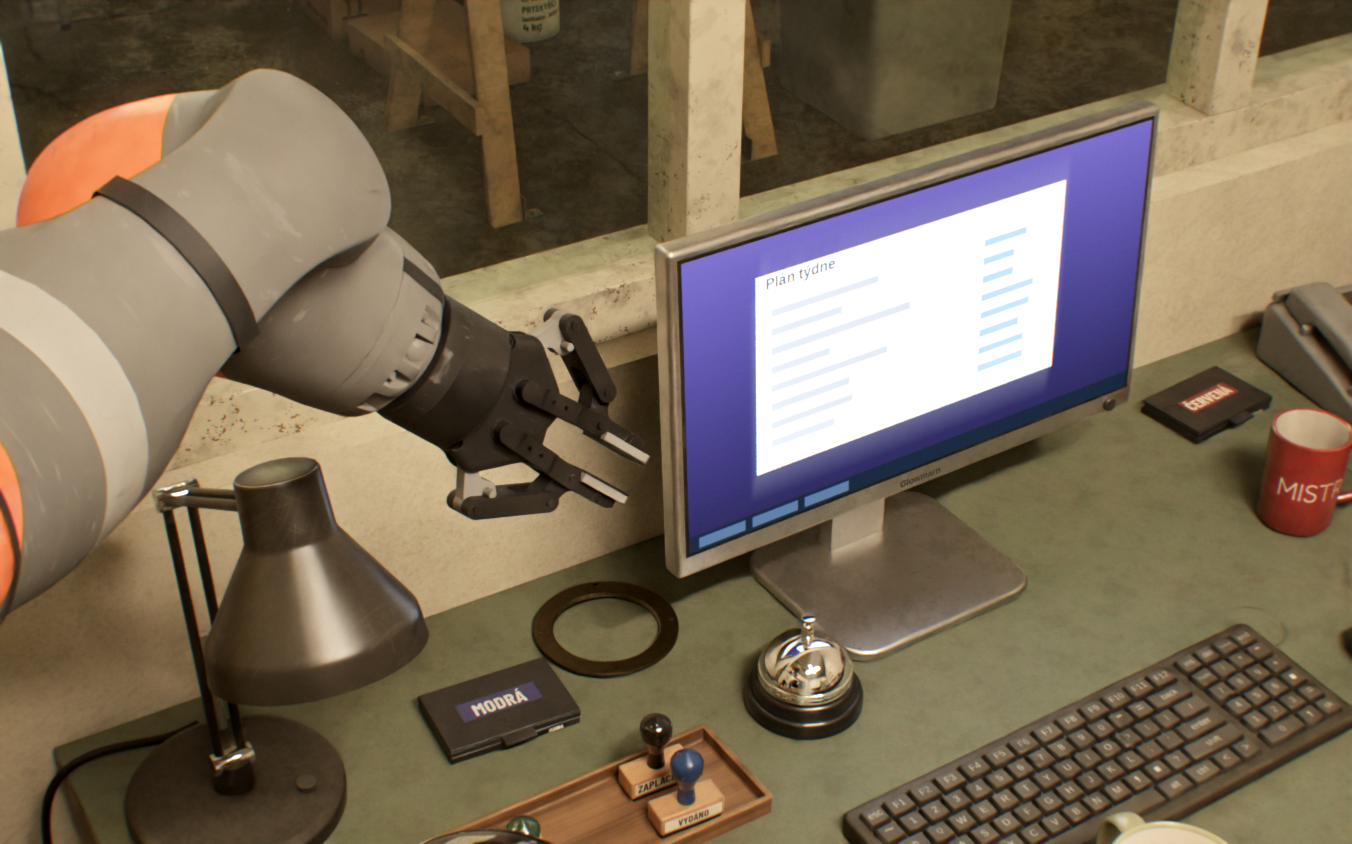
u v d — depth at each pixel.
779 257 1.483
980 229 1.591
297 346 0.951
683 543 1.557
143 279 0.808
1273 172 2.045
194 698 1.633
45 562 0.727
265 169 0.867
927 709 1.626
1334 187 2.112
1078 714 1.586
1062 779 1.532
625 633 1.706
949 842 1.470
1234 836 1.507
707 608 1.736
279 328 0.933
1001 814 1.502
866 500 1.655
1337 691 1.648
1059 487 1.894
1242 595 1.756
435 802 1.532
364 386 0.986
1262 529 1.839
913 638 1.689
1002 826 1.484
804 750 1.584
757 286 1.483
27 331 0.755
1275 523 1.829
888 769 1.566
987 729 1.606
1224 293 2.104
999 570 1.765
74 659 1.555
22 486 0.701
